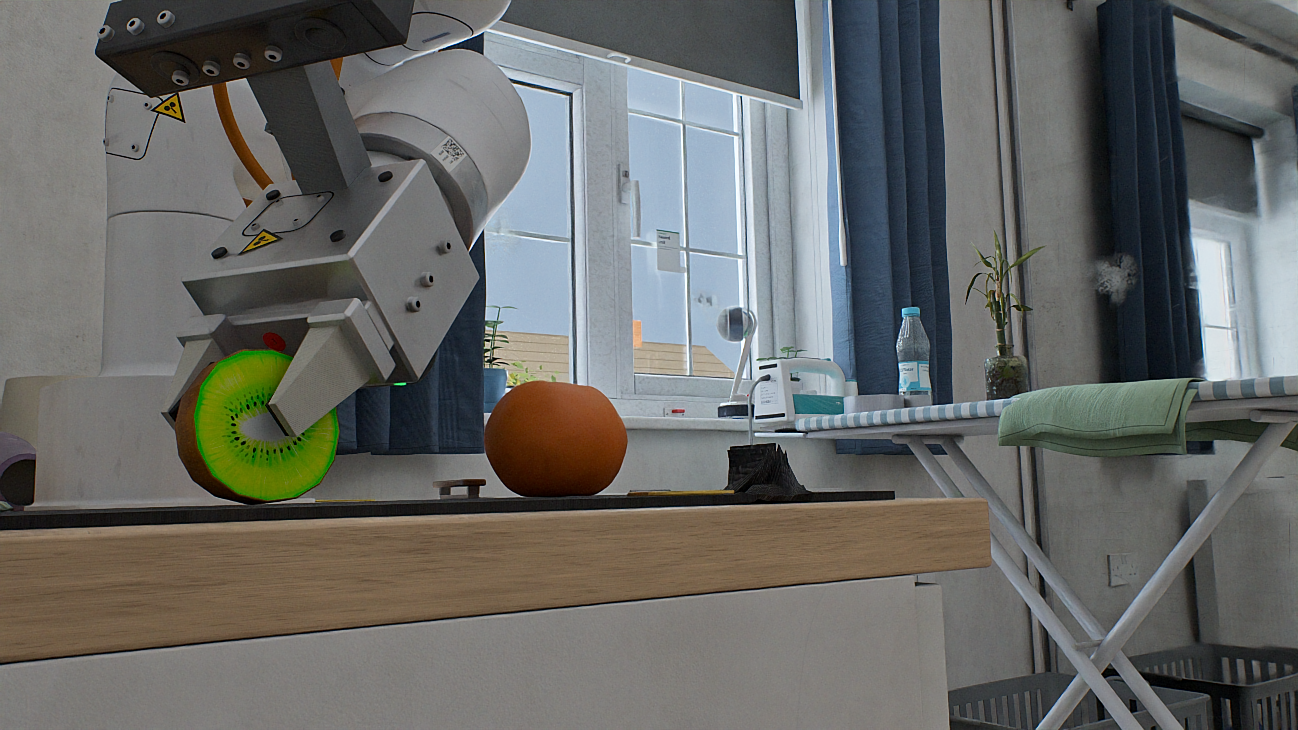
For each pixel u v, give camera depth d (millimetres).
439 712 295
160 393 603
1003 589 2835
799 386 2470
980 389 2874
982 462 2844
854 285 2476
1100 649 1652
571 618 323
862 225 2483
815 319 2730
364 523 289
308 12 386
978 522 438
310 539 280
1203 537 1542
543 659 316
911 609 409
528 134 540
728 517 362
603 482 475
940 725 414
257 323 419
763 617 366
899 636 403
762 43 2724
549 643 317
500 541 312
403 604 293
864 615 394
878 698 393
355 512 324
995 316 1879
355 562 286
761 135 2806
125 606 254
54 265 1622
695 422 2254
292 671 274
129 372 622
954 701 2521
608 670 328
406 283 424
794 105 2754
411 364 423
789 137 2841
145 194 636
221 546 267
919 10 2628
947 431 1856
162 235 634
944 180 2650
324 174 442
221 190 656
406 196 429
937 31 2683
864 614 394
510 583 312
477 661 303
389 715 287
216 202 652
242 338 427
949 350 2610
